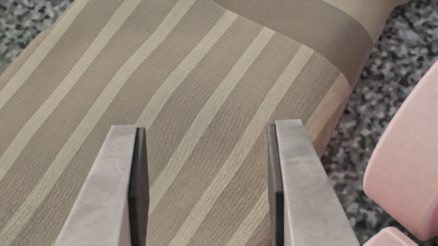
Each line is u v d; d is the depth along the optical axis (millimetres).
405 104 326
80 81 382
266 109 373
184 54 385
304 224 210
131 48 386
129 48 386
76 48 390
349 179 385
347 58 383
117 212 217
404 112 326
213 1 398
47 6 422
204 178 368
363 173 386
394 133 328
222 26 393
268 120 372
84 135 372
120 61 382
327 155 390
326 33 384
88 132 372
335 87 380
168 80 377
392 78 401
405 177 330
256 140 372
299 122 254
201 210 363
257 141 372
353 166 387
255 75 379
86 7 396
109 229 210
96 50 388
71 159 369
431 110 322
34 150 371
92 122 373
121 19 393
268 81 377
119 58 383
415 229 341
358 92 400
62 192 366
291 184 225
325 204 217
